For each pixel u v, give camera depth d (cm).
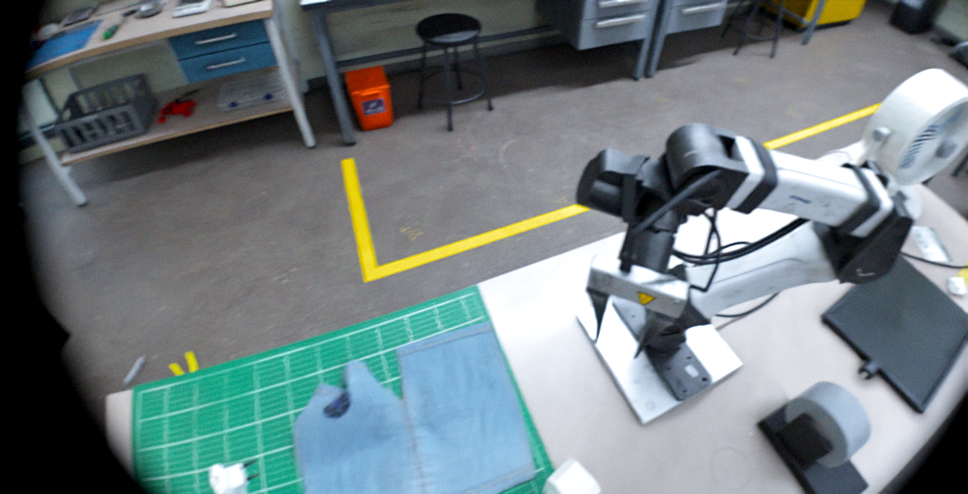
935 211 95.3
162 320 142.2
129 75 205.1
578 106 249.4
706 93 264.1
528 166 209.9
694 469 57.0
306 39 235.7
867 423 49.3
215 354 135.1
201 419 58.4
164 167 201.4
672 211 47.5
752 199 43.3
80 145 173.7
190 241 169.2
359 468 55.5
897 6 359.0
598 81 270.6
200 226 175.4
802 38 332.4
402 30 255.5
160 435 55.6
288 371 65.4
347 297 154.6
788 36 333.5
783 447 56.9
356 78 218.1
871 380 65.6
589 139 227.0
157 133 187.0
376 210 186.2
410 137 224.0
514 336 72.1
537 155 216.2
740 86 271.9
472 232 178.8
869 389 64.5
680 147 44.6
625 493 54.9
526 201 192.6
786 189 43.3
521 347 70.7
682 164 42.9
